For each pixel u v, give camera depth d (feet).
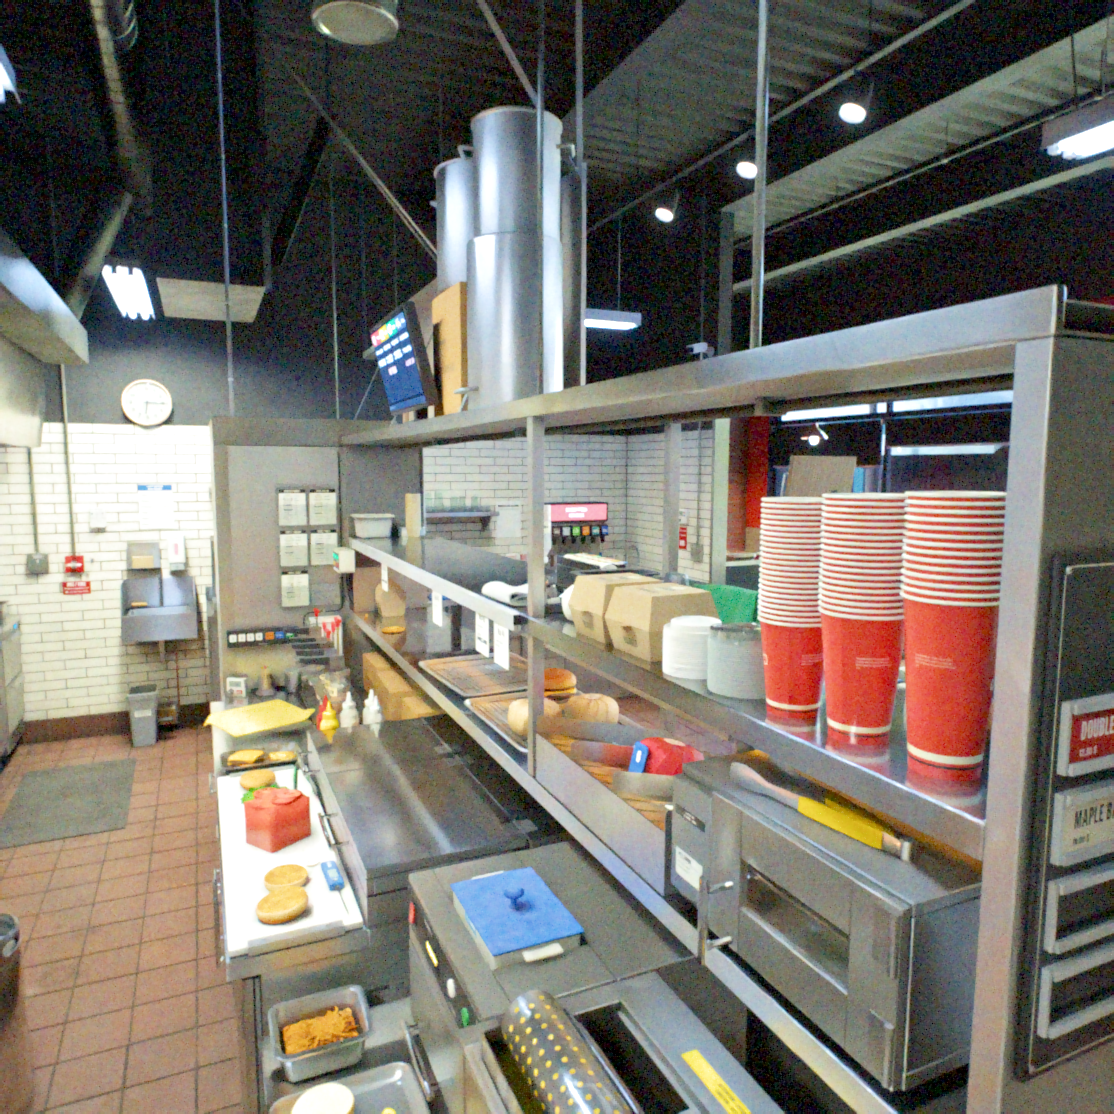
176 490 18.090
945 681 2.312
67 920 10.625
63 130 16.228
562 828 5.870
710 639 3.299
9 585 16.959
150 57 10.562
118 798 14.505
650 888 3.695
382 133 16.408
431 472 20.479
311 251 18.754
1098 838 2.064
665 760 4.277
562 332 6.075
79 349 14.769
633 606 3.878
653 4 11.225
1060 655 1.948
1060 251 20.849
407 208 19.562
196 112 10.846
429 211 19.789
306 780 7.634
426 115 15.358
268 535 10.776
